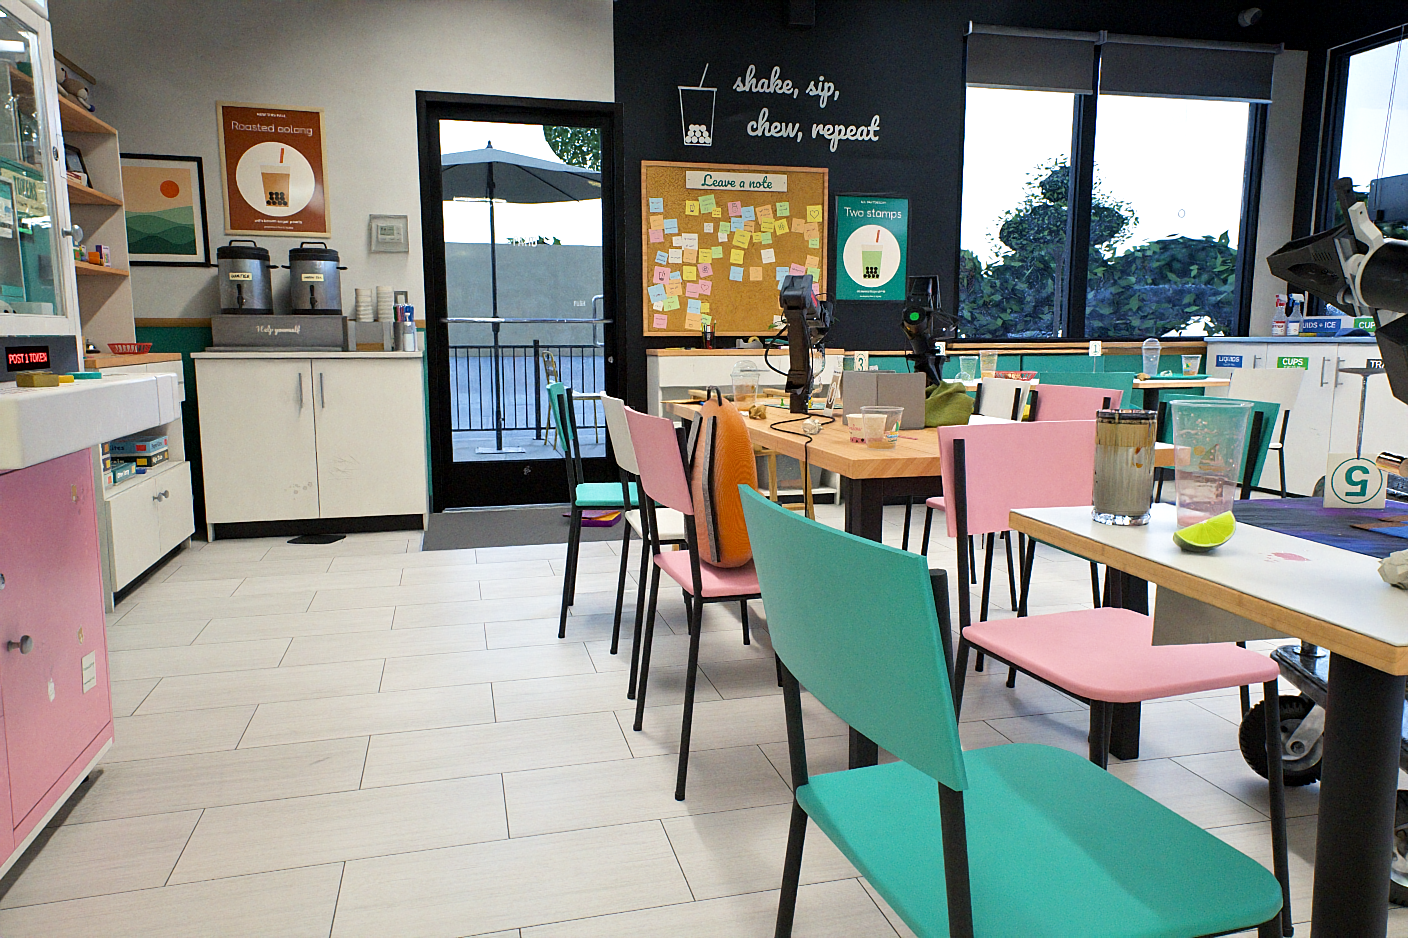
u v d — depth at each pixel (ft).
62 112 12.966
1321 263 2.872
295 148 16.810
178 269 16.611
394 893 5.880
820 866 6.150
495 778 7.362
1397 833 5.769
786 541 3.238
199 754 7.830
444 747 7.915
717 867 6.138
